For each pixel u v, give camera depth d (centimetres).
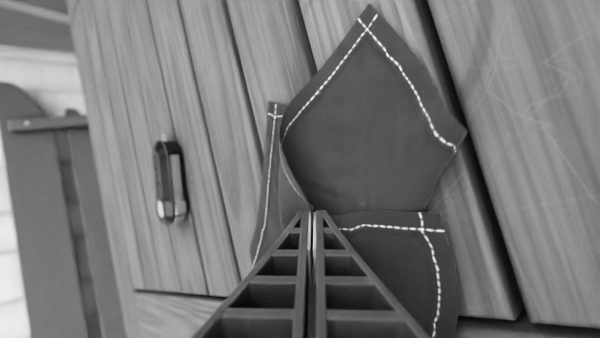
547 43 8.9
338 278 9.6
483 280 10.8
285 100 17.1
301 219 12.4
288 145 15.0
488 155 10.2
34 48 105.1
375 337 8.7
